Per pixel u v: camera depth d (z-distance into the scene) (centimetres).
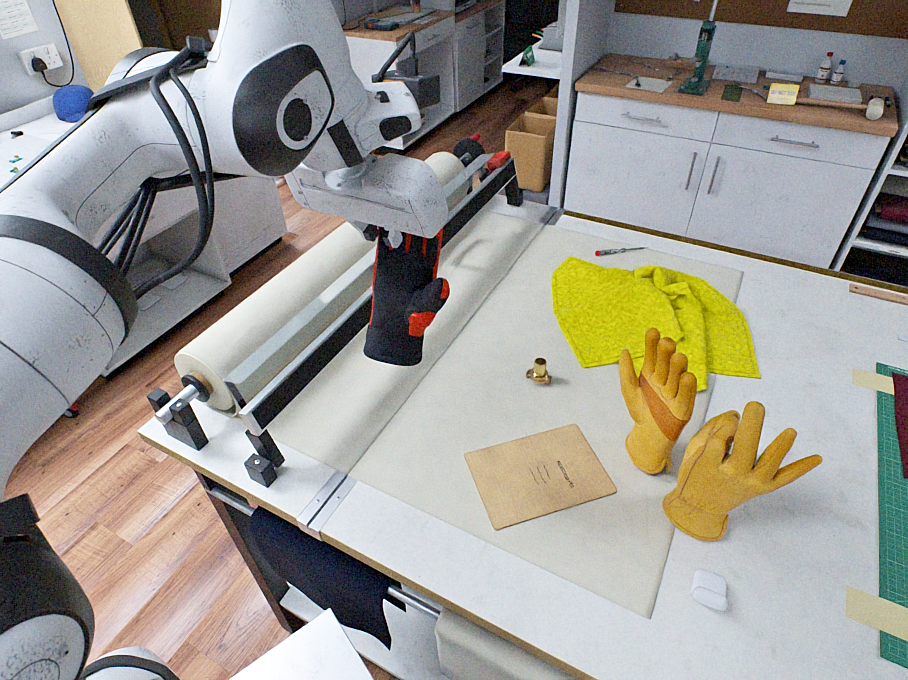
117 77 45.8
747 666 70.7
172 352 256.0
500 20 468.1
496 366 112.2
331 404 106.1
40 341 30.2
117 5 209.8
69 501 198.7
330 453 97.6
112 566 180.0
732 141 230.7
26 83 228.8
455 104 442.7
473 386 108.4
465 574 81.0
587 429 99.7
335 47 48.4
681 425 82.3
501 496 89.7
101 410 230.8
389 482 92.8
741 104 219.6
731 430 75.0
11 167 193.4
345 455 97.2
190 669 156.6
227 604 170.0
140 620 167.1
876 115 203.3
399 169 58.4
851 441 96.0
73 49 237.9
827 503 87.4
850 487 89.4
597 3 245.2
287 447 99.0
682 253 140.1
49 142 209.1
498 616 76.4
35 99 233.5
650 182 257.5
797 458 93.9
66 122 228.7
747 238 251.3
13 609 27.2
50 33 230.9
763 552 81.9
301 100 44.5
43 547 30.7
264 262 308.7
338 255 118.8
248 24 42.6
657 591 78.1
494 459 95.1
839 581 78.3
